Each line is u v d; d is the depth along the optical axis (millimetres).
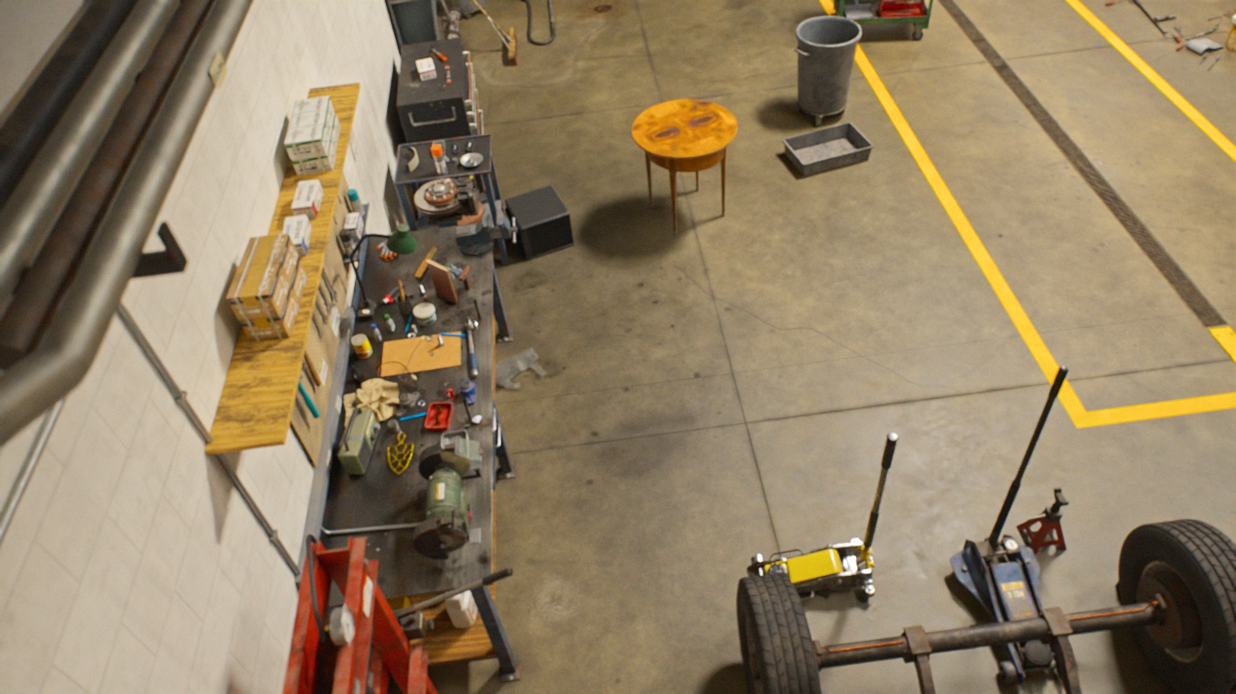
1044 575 4338
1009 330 5494
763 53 8170
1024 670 3970
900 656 3734
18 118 2082
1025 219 6220
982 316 5597
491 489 3877
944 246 6092
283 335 3212
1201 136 6727
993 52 7852
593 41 8610
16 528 1956
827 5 8730
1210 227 6003
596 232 6519
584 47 8540
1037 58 7711
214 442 2900
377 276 4967
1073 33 7959
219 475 2969
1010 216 6256
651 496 4852
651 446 5093
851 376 5338
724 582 4454
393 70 6726
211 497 2891
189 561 2695
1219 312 5453
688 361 5536
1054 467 4768
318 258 3538
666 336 5705
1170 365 5194
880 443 4974
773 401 5252
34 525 2017
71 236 1786
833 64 6821
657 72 8087
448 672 4243
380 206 5743
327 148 3945
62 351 1512
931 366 5341
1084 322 5489
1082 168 6581
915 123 7167
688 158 5840
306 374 3884
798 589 4328
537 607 4443
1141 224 6084
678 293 5982
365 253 5118
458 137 6338
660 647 4243
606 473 4986
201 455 2860
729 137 5947
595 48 8507
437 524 3494
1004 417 5029
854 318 5678
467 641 4106
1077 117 7037
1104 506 4577
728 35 8469
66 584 2102
